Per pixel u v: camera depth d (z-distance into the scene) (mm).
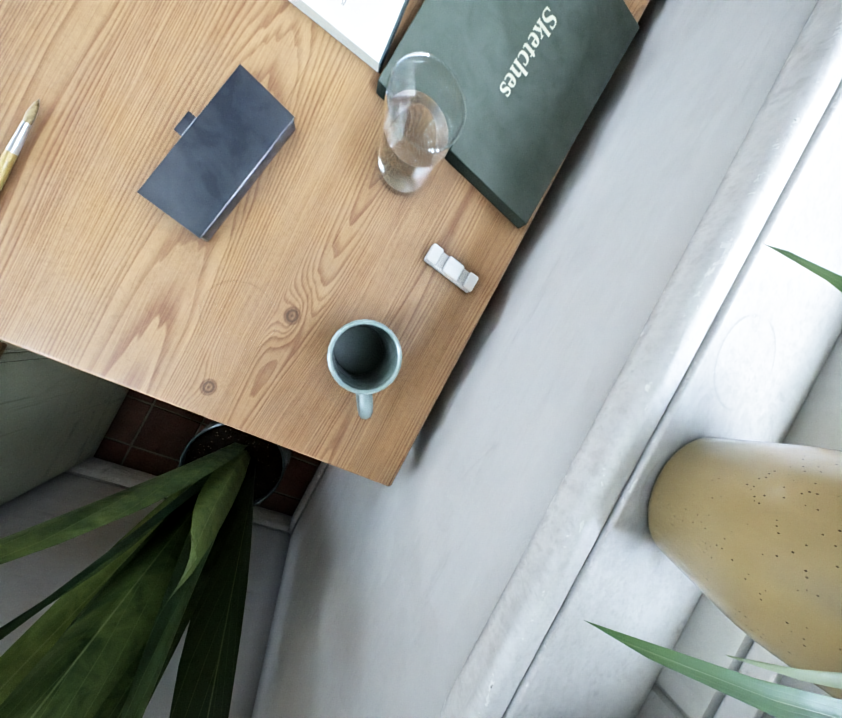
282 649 585
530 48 352
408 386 395
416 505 394
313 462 1115
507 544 241
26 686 259
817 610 113
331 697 358
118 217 279
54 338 279
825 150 185
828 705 59
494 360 393
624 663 209
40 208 262
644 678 220
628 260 269
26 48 244
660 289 227
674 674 221
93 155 267
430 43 318
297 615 601
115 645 315
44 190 261
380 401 386
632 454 176
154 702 514
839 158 190
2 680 346
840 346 225
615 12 377
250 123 283
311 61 305
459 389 442
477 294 404
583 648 192
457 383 457
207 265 306
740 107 241
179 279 301
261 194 310
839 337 228
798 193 184
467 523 293
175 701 383
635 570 195
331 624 449
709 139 253
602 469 177
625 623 201
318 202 327
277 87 300
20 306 268
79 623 327
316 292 342
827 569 112
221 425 757
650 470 183
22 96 248
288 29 295
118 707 361
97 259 279
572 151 485
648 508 185
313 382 357
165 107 276
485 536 265
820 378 227
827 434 211
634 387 182
